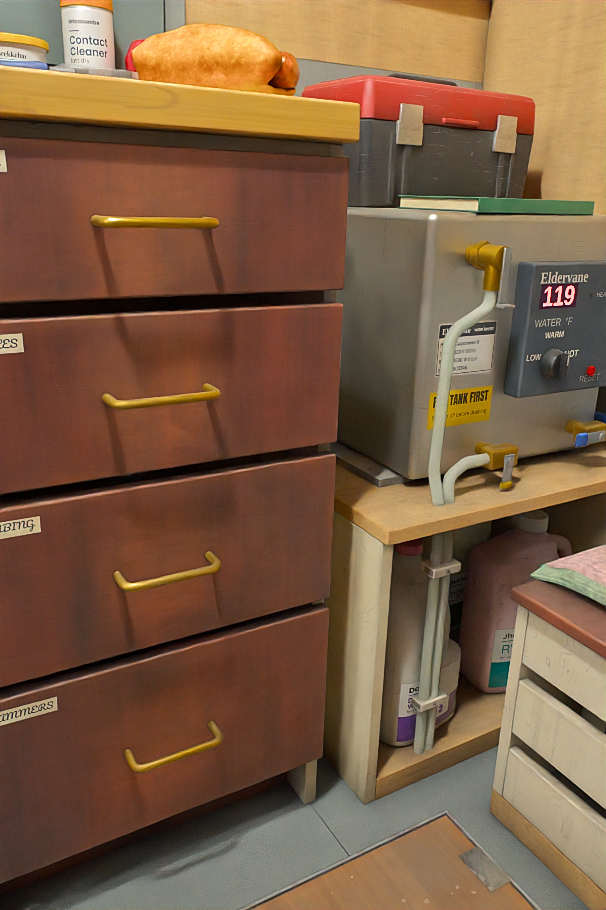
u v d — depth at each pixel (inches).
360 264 40.69
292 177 28.45
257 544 32.76
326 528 34.47
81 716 30.84
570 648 33.79
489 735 44.58
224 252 27.97
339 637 40.38
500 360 40.17
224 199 27.36
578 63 47.28
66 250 25.13
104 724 31.53
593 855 34.34
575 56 47.40
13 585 27.69
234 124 26.33
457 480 41.51
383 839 38.50
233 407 30.13
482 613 46.54
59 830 31.98
